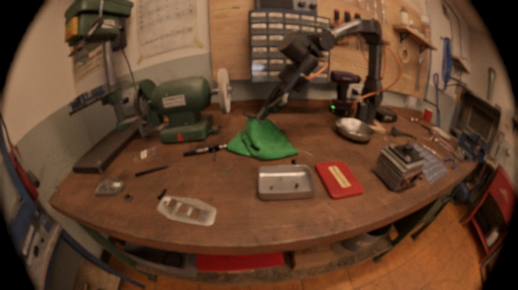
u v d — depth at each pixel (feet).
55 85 1.135
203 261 1.881
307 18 1.403
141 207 0.891
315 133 1.735
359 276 2.367
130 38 1.670
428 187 0.855
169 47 1.927
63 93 1.464
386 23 1.545
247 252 0.768
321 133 1.734
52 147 1.312
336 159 1.306
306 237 0.738
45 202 0.922
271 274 2.169
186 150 1.516
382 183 1.003
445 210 2.852
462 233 1.627
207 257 1.939
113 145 1.504
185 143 1.641
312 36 1.067
